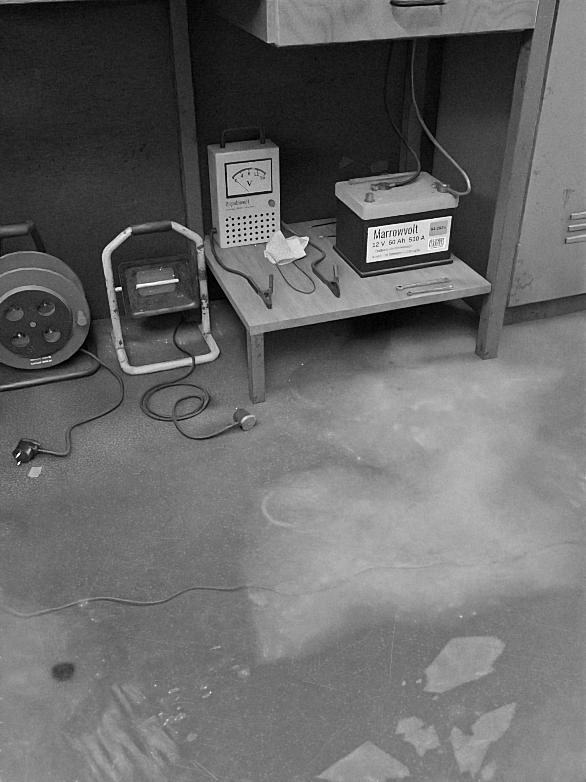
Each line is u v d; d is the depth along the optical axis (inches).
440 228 71.35
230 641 47.27
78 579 51.47
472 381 71.07
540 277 75.29
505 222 66.33
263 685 44.70
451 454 62.23
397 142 81.90
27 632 47.91
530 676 45.10
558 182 70.01
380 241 69.95
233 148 72.78
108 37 67.45
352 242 71.76
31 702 43.87
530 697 43.96
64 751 41.42
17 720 42.95
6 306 66.43
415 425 65.50
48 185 72.39
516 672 45.33
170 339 77.73
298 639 47.36
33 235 69.99
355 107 78.30
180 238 79.53
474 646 46.86
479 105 73.89
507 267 69.02
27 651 46.74
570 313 81.81
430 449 62.78
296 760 40.93
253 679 45.04
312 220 83.45
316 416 66.66
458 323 80.14
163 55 69.71
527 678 44.99
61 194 73.22
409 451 62.58
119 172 73.93
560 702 43.69
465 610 49.14
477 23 55.19
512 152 63.25
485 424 65.56
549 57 63.22
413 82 73.01
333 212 83.78
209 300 84.46
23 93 67.57
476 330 78.91
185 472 60.55
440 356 74.74
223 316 81.68
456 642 47.11
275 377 71.81
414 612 49.03
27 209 72.91
